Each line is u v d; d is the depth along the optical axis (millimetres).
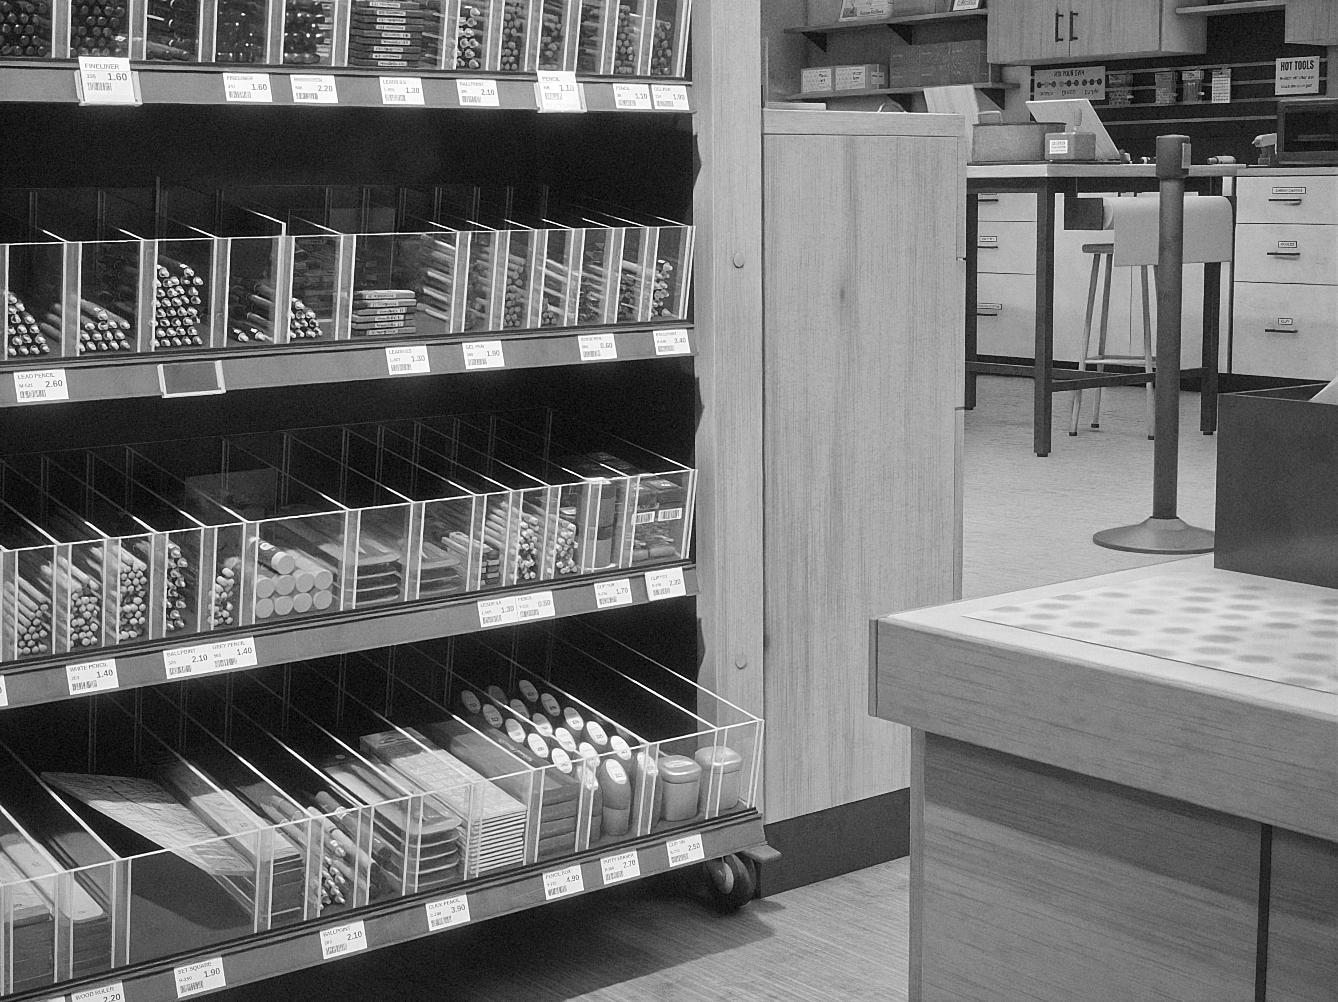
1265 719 519
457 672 2471
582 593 2177
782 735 2415
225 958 1833
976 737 599
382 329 2013
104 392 1817
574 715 2252
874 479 2465
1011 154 6397
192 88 1840
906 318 2470
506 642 2511
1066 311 8768
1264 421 679
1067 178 6304
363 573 2035
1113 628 606
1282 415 673
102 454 2160
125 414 2172
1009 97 9700
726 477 2292
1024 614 628
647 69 2180
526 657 2533
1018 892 609
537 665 2543
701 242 2262
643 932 2318
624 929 2328
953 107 7314
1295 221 7832
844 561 2448
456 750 2142
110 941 1820
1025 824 604
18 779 2114
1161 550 4664
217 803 1963
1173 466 4771
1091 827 584
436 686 2454
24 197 2078
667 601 2376
